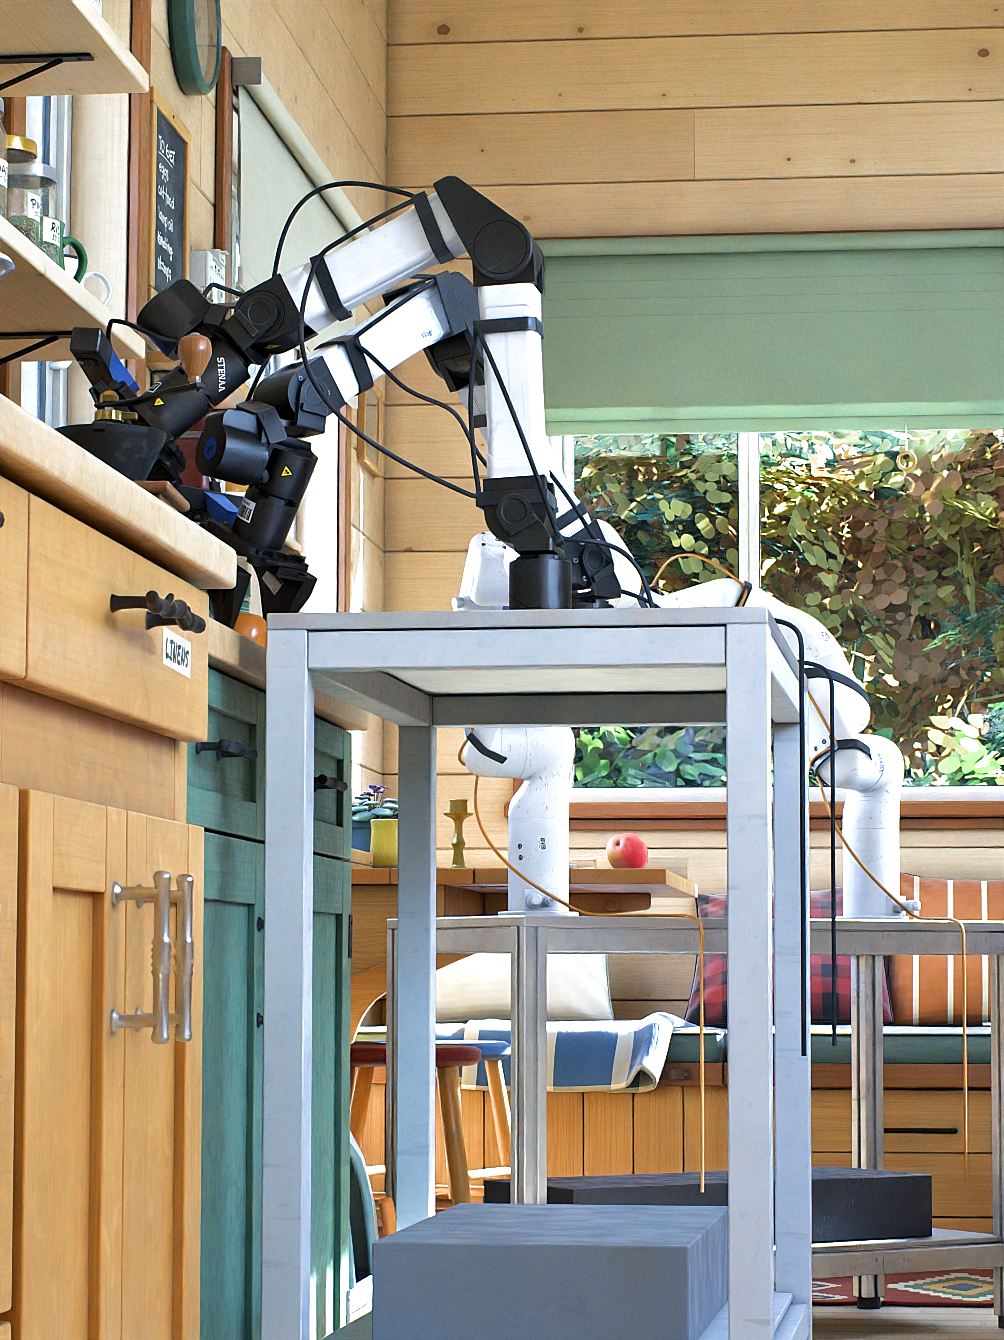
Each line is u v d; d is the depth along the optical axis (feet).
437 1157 21.285
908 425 23.292
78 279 12.299
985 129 23.563
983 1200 20.859
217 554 7.218
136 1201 6.540
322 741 11.965
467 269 23.903
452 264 23.919
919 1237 17.270
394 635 9.996
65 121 15.535
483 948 16.134
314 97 20.914
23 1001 5.710
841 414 23.377
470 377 10.541
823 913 22.725
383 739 23.647
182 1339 6.977
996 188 23.512
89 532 6.196
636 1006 23.257
